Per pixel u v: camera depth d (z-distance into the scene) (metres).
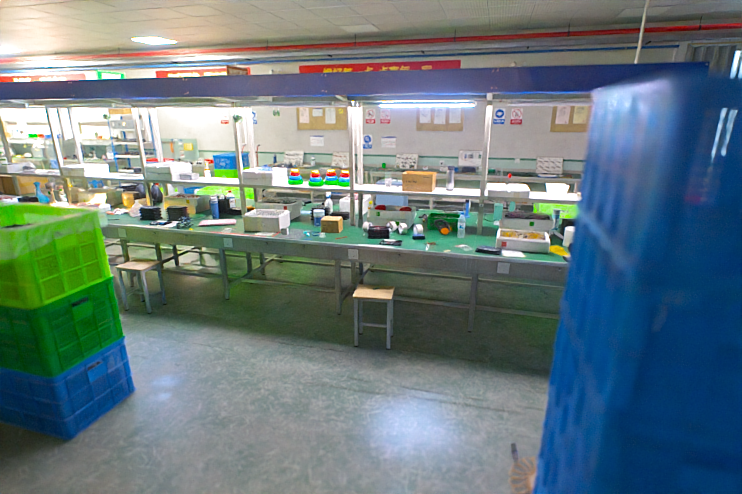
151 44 8.595
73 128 4.962
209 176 4.565
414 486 2.094
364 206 4.511
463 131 7.834
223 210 4.548
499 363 3.124
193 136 9.495
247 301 4.163
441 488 2.082
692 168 0.772
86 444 2.363
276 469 2.195
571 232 3.336
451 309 3.987
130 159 10.174
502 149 7.755
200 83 3.313
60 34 7.504
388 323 3.235
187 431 2.459
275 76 3.125
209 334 3.541
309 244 3.562
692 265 0.830
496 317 3.829
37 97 3.804
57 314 2.252
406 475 2.158
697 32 6.465
